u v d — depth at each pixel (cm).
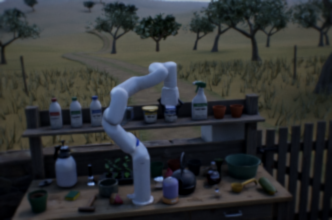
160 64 193.4
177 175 210.3
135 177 197.4
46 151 264.0
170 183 196.0
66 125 234.3
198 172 236.0
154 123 232.9
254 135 251.7
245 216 208.0
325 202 297.8
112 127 189.5
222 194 209.3
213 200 202.5
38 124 230.8
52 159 240.7
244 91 966.3
